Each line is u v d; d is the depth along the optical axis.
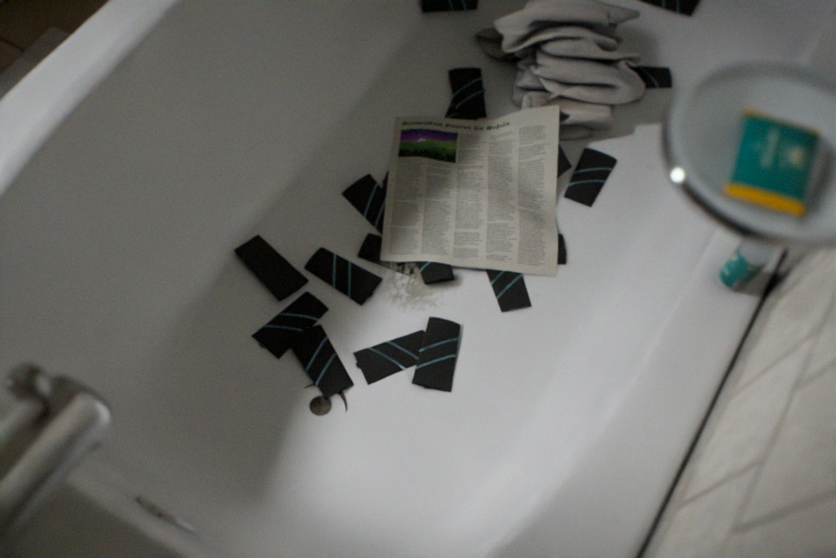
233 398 0.820
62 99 0.617
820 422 0.318
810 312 0.423
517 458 0.763
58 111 0.612
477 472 0.786
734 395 0.482
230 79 0.783
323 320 0.866
